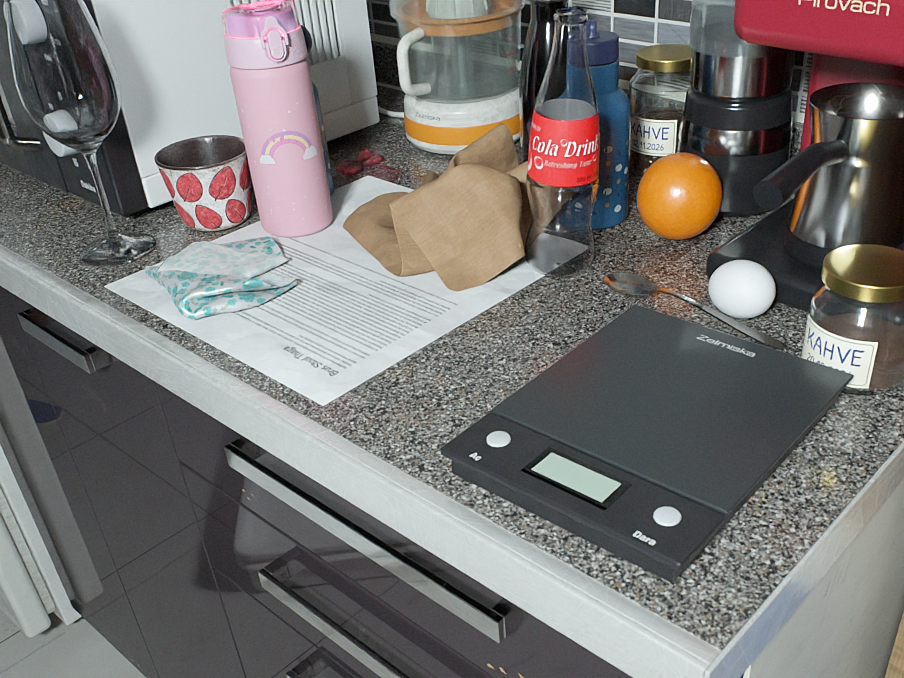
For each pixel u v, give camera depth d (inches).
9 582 61.50
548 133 28.70
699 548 19.69
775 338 27.81
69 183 38.48
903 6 22.72
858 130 25.99
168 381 29.70
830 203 27.49
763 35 25.58
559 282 31.43
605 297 30.42
